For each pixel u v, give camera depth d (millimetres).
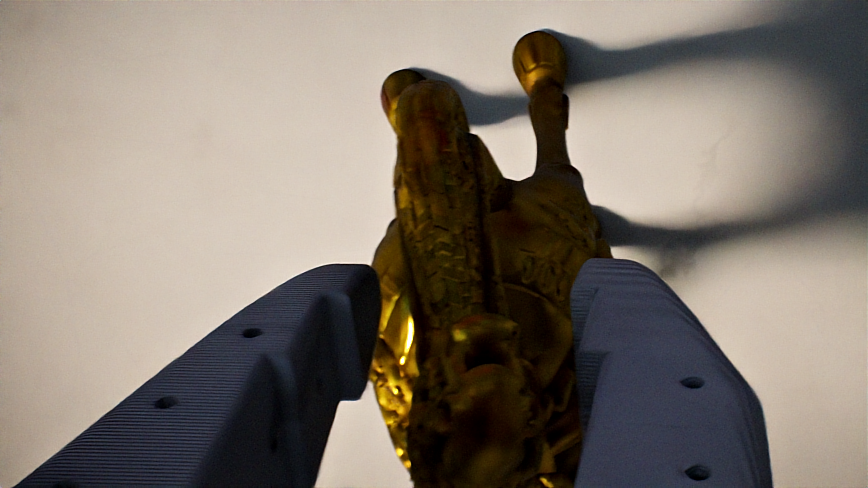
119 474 99
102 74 181
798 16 183
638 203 198
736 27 184
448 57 183
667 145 193
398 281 134
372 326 127
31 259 196
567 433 134
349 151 190
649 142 192
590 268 121
